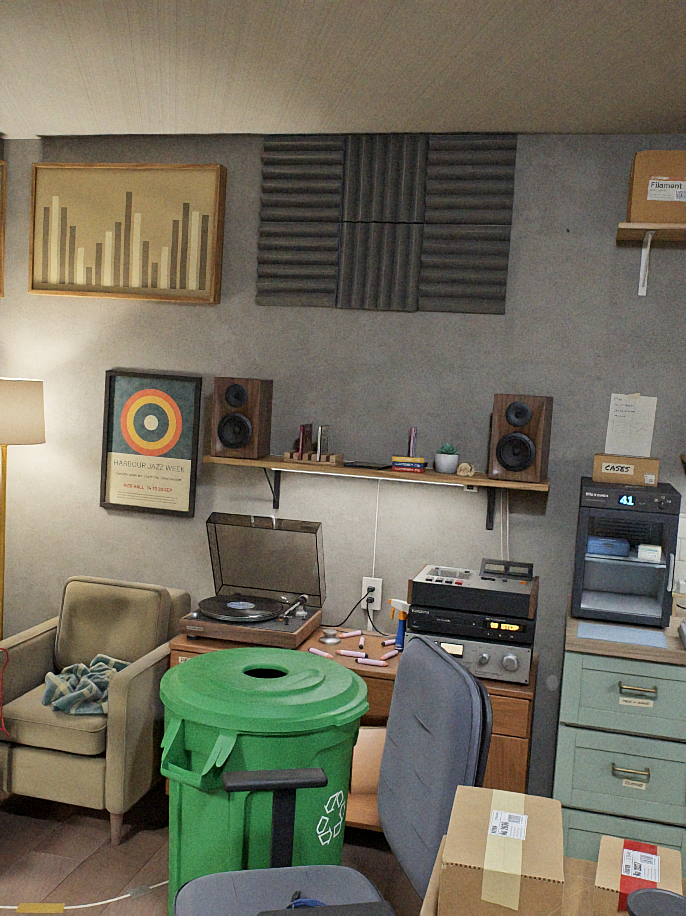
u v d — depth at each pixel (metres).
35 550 3.728
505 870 1.194
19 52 2.578
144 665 3.045
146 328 3.529
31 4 2.222
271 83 2.726
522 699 2.814
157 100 2.970
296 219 3.325
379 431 3.330
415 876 1.795
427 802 1.793
